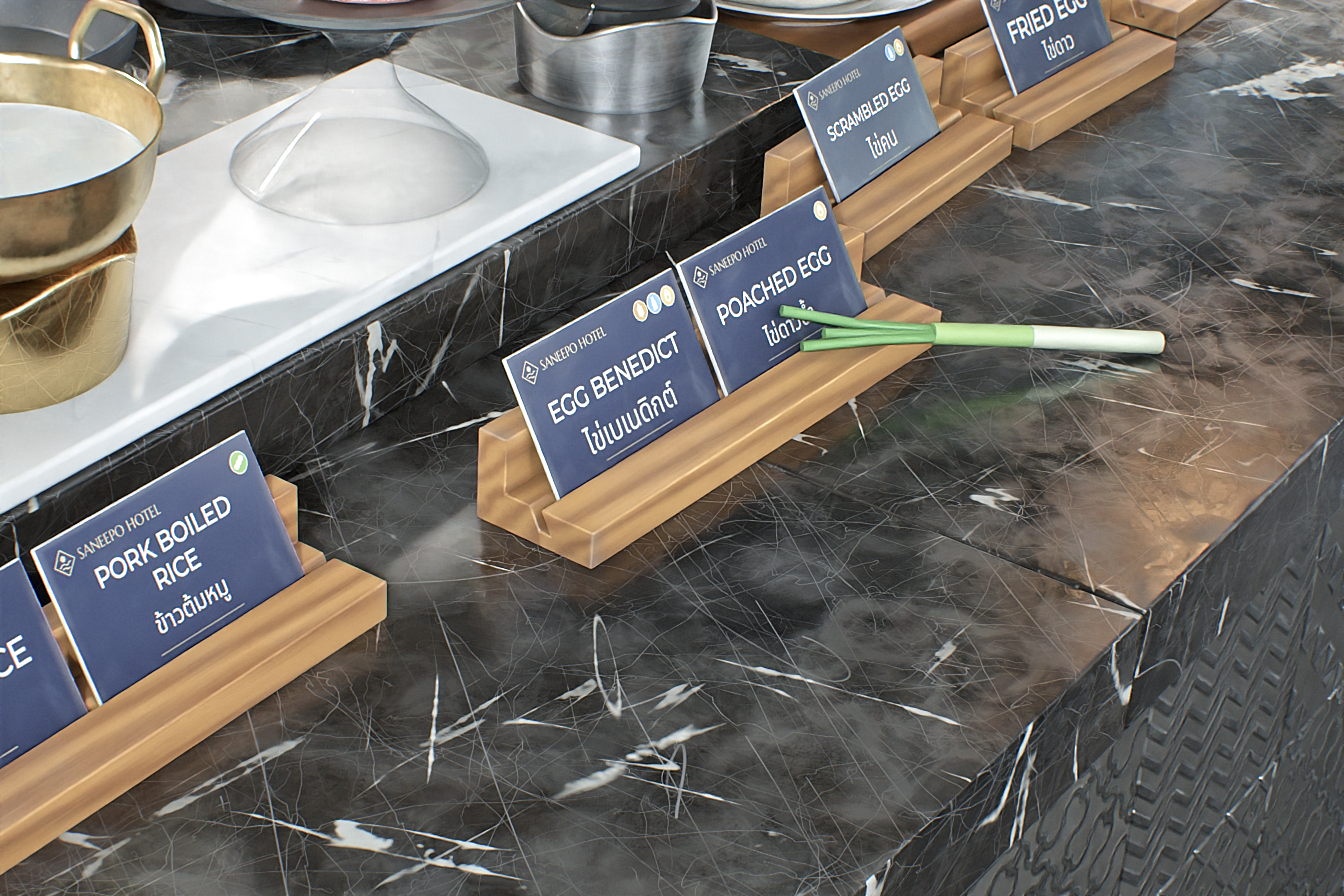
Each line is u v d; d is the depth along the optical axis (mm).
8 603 968
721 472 1176
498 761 1003
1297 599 1408
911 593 1115
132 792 974
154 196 1249
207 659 1018
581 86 1379
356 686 1038
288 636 1034
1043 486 1194
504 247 1251
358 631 1065
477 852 957
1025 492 1189
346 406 1185
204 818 964
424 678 1045
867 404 1248
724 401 1208
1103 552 1150
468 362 1253
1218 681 1338
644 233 1344
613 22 1364
